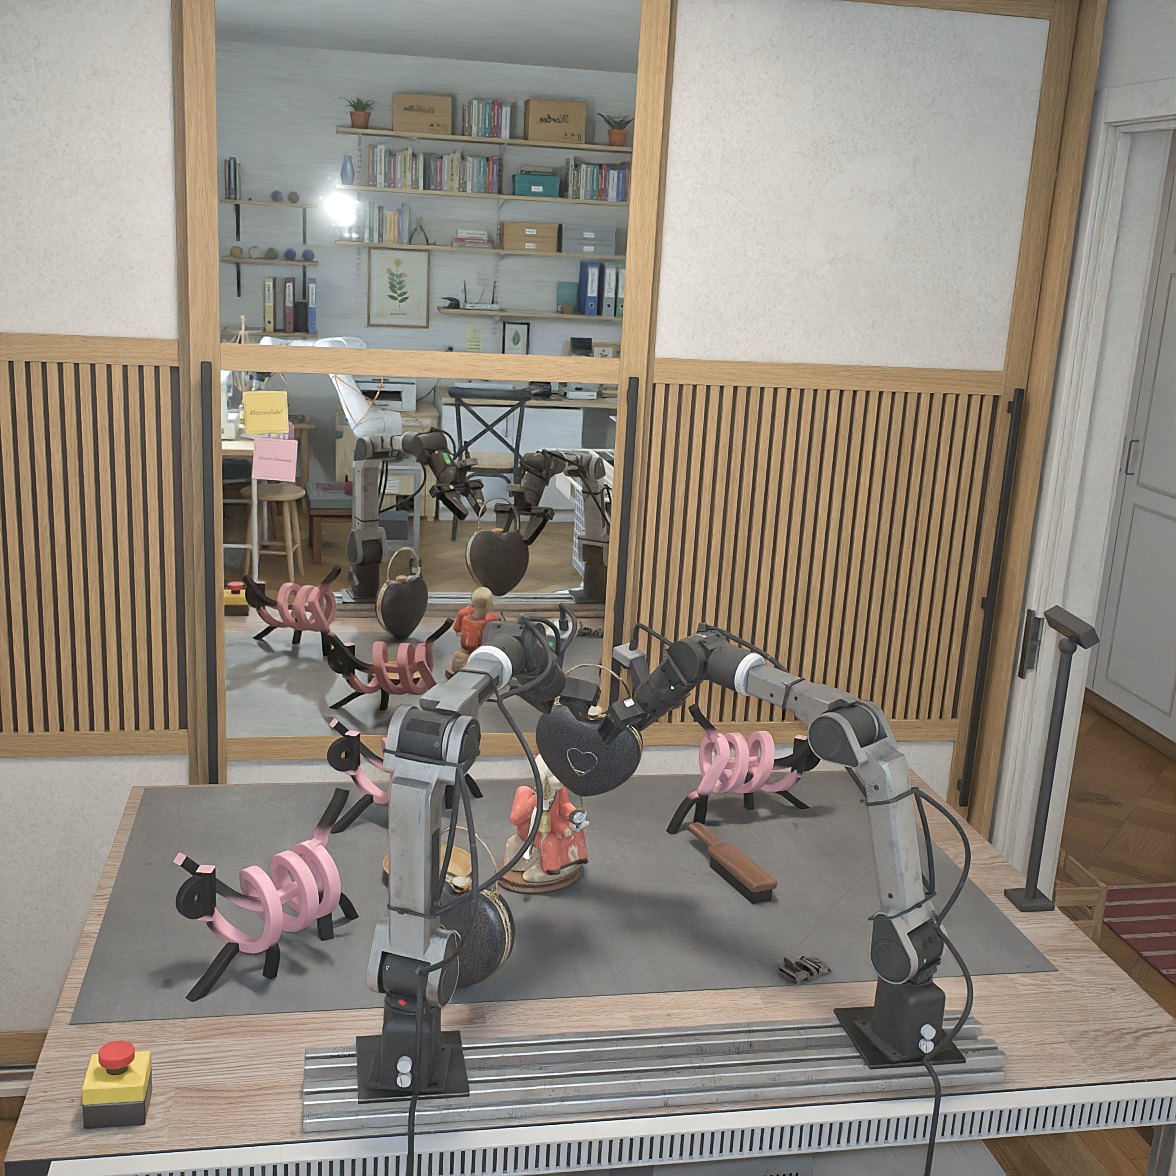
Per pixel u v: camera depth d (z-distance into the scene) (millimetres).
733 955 1998
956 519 2770
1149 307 5082
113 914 2014
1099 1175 2711
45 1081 1628
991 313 2670
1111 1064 1785
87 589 2493
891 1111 1667
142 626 2520
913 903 1693
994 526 2786
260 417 2421
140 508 2463
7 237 2308
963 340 2674
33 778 2563
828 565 2743
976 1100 1698
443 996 1569
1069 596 2769
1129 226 2582
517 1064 1671
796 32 2459
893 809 1673
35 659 2500
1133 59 2451
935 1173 2335
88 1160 1502
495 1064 1664
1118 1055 1806
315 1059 1633
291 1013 1794
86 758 2572
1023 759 2849
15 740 2531
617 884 2195
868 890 2223
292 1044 1728
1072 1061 1786
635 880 2212
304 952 1940
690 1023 1823
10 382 2374
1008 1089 1721
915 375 2668
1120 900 3865
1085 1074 1760
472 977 1834
